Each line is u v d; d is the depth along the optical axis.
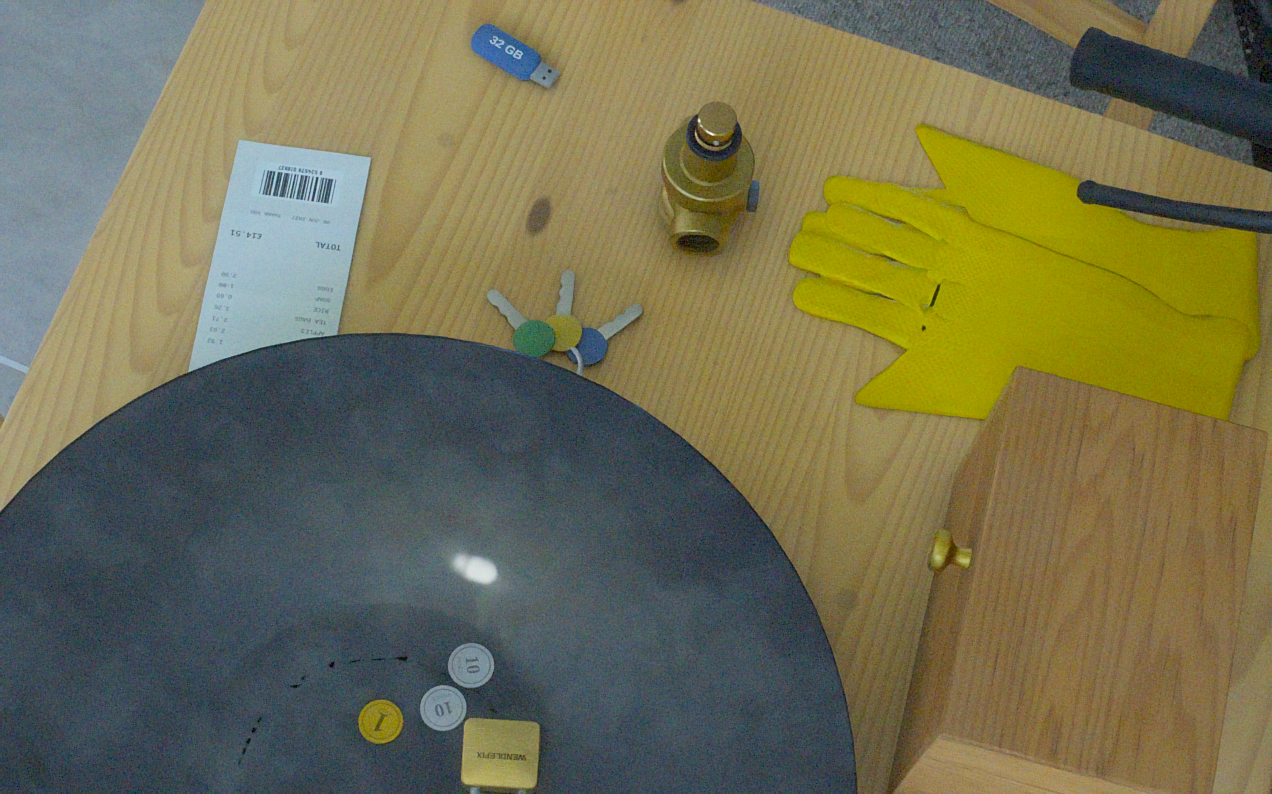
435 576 1.188
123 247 1.289
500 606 1.184
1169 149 1.363
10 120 2.142
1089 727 1.060
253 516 1.180
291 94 1.335
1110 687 1.068
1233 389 1.300
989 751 1.059
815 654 1.155
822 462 1.269
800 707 1.143
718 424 1.273
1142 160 1.359
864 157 1.346
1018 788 1.102
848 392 1.286
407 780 1.151
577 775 1.157
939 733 1.056
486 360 1.204
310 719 1.159
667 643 1.168
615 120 1.343
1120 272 1.323
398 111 1.335
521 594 1.184
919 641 1.229
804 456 1.269
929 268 1.316
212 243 1.294
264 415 1.187
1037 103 1.369
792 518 1.255
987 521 1.096
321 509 1.186
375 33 1.354
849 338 1.299
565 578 1.183
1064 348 1.300
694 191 1.255
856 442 1.275
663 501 1.184
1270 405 1.302
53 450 1.239
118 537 1.161
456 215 1.311
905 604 1.240
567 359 1.282
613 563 1.181
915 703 1.174
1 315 2.065
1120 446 1.116
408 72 1.346
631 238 1.314
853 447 1.274
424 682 1.171
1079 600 1.084
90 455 1.168
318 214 1.303
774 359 1.291
